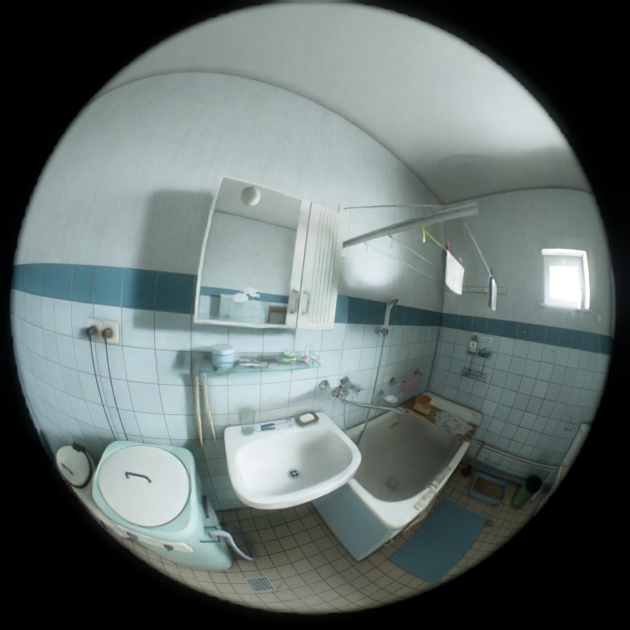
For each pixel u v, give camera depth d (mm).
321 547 454
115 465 217
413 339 1319
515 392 801
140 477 250
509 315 970
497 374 998
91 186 252
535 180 482
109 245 373
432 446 1187
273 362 686
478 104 298
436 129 681
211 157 522
